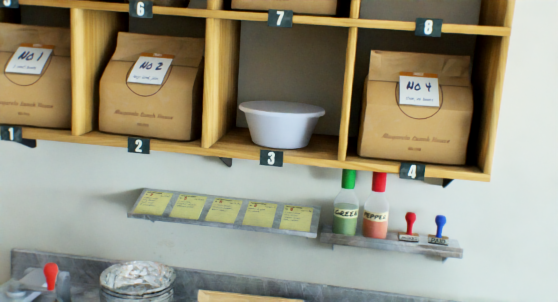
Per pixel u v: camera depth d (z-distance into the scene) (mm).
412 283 1627
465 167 1310
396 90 1324
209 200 1635
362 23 1239
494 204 1557
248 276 1678
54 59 1438
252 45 1570
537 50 1475
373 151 1323
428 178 1569
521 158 1527
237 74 1574
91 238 1739
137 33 1450
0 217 1767
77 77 1349
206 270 1700
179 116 1369
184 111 1366
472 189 1558
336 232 1550
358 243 1524
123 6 1303
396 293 1633
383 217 1525
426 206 1583
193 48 1420
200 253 1699
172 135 1381
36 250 1771
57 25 1636
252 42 1569
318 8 1283
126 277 1660
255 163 1628
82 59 1362
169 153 1658
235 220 1560
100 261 1728
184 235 1696
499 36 1230
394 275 1630
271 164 1319
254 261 1680
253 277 1674
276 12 1258
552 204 1537
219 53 1361
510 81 1496
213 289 1694
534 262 1570
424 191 1576
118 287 1639
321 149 1399
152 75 1382
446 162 1310
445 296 1620
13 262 1768
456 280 1608
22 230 1765
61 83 1405
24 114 1429
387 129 1309
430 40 1505
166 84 1366
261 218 1565
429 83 1332
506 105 1508
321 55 1550
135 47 1449
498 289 1596
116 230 1723
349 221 1537
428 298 1617
